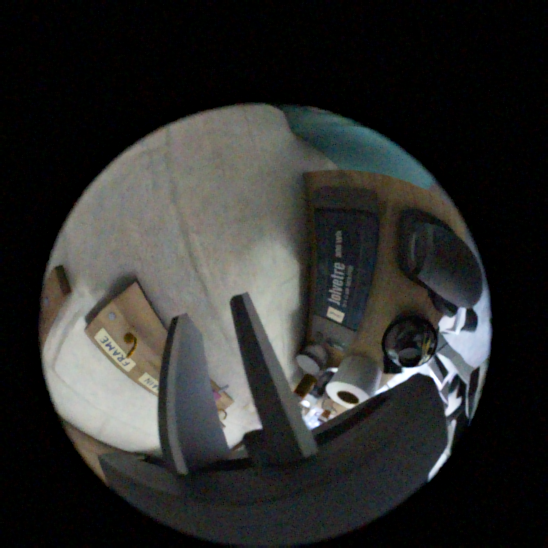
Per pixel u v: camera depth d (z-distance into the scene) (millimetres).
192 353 50
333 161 162
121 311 74
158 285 107
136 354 96
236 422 368
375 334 268
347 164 154
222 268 154
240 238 151
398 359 155
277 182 134
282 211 173
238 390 294
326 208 150
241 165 87
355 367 318
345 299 232
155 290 106
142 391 121
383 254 164
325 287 249
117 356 78
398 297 182
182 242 105
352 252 169
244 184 109
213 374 215
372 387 267
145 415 128
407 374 899
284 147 87
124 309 76
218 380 230
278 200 156
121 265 68
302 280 303
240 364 260
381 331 251
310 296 359
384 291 202
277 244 201
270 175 119
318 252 214
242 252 164
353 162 127
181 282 125
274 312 272
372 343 287
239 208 127
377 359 295
